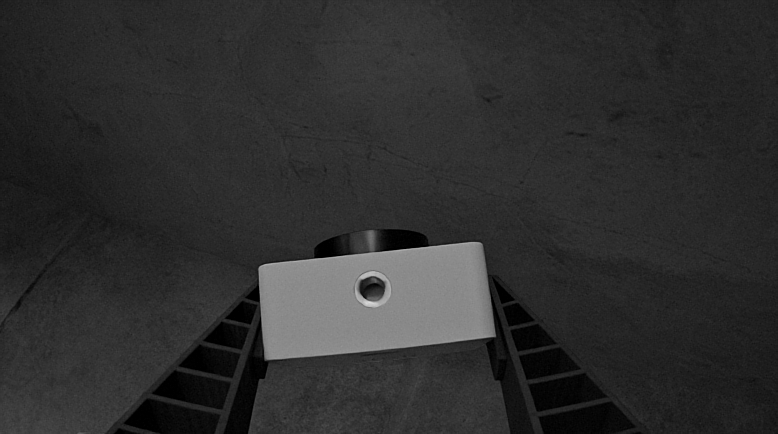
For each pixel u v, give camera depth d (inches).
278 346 4.44
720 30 8.59
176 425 3.79
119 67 14.80
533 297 15.75
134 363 16.72
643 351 15.77
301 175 15.47
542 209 13.39
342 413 15.94
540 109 11.47
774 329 13.10
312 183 15.55
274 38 12.45
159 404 3.70
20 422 14.60
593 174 12.12
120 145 17.48
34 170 21.17
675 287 13.52
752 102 9.26
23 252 19.89
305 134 14.33
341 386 16.58
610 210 12.64
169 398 3.70
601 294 14.70
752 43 8.43
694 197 11.43
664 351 15.43
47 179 21.22
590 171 12.10
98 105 16.39
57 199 22.10
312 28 11.93
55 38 14.78
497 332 4.72
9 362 16.17
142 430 3.37
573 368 4.23
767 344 13.60
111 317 17.94
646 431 3.41
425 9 10.73
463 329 4.45
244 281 19.32
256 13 12.08
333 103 13.30
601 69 10.27
